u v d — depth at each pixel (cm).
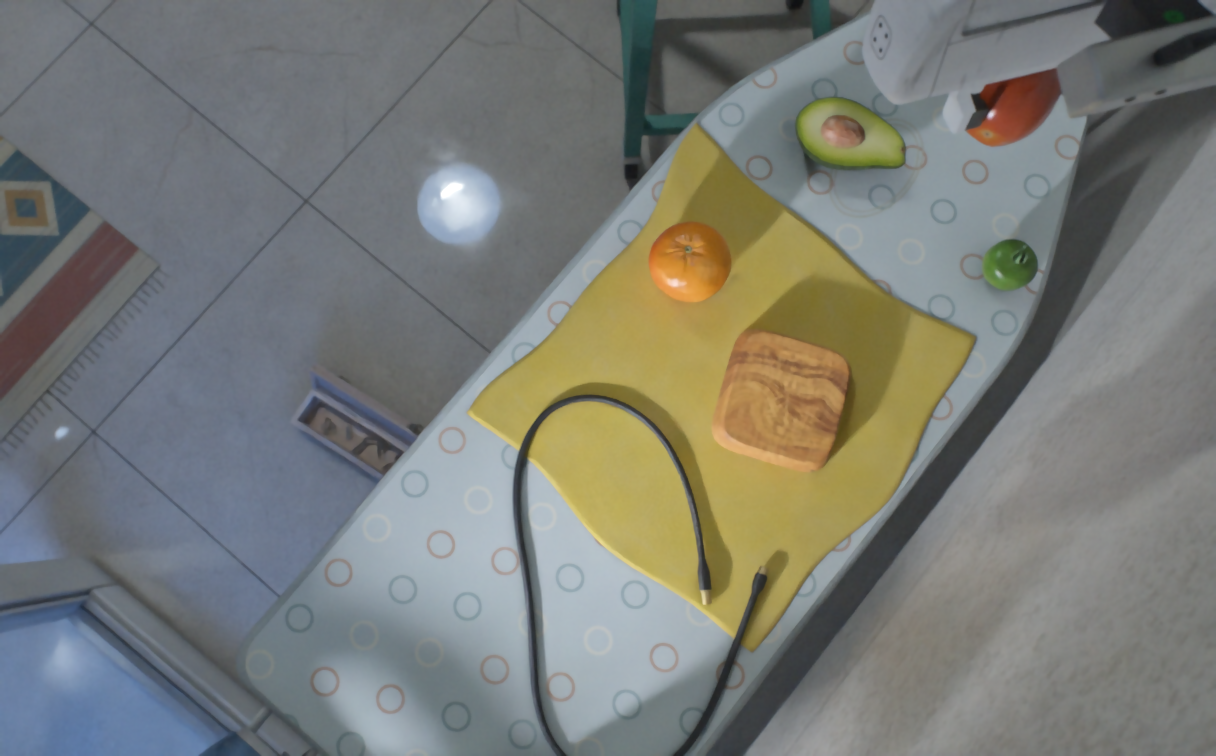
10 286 165.0
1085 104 35.9
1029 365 83.4
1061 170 78.4
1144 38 34.9
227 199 168.0
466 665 72.0
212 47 172.8
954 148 78.7
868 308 76.4
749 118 79.2
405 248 166.4
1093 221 100.8
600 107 170.7
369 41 172.9
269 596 156.6
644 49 121.7
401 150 169.4
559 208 167.6
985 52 40.4
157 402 162.0
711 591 72.7
